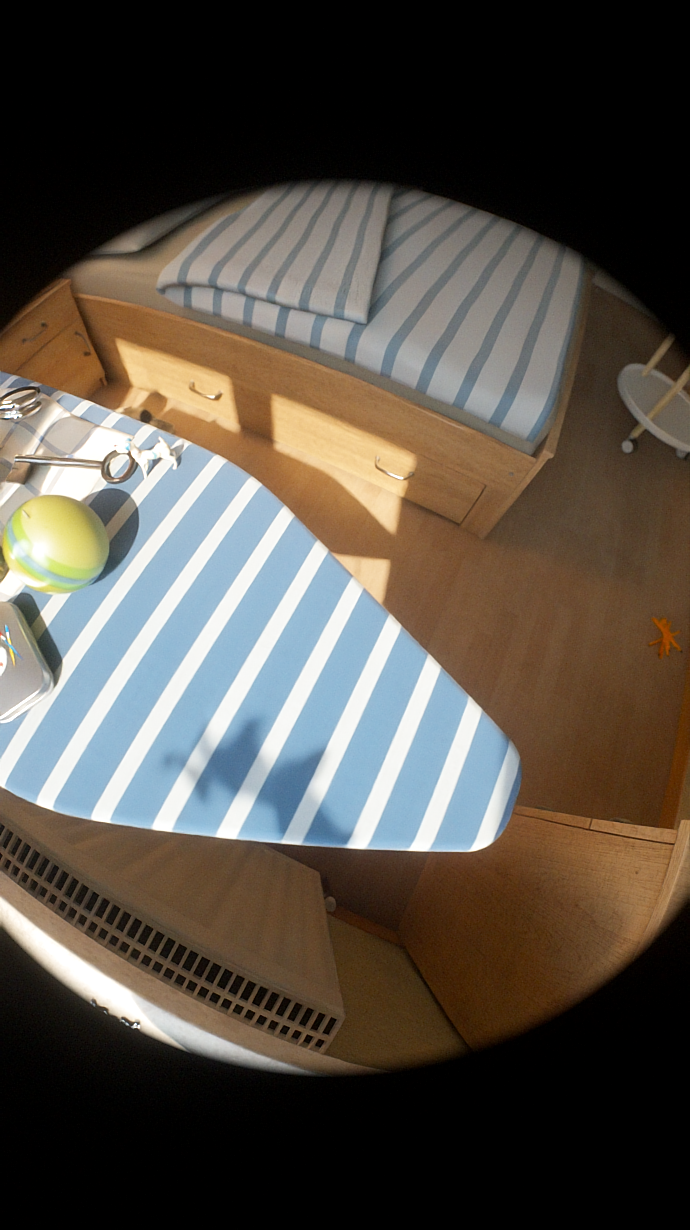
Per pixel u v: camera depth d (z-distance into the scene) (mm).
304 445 1417
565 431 1660
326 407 1212
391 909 1012
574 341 1114
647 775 1188
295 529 358
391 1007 595
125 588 326
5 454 361
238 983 369
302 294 952
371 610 339
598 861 500
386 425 1171
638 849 445
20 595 316
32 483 352
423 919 893
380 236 1097
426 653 333
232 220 1083
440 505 1371
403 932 951
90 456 366
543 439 1068
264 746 295
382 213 1176
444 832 286
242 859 736
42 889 378
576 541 1461
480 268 1152
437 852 1022
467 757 305
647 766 1198
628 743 1218
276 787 287
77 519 273
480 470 1157
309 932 553
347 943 813
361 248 1057
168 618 321
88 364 1371
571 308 1118
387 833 283
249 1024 351
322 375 1109
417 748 304
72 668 300
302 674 315
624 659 1317
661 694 1286
